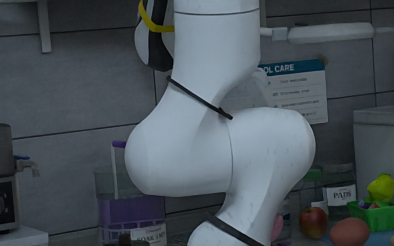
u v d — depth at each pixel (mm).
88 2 2176
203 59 1367
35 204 2133
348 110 2551
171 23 1770
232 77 1373
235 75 1374
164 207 2291
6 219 1818
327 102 2516
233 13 1362
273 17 2423
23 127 2112
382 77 2603
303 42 1995
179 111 1384
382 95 2605
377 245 2102
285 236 2221
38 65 2124
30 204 2127
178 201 2309
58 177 2157
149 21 1718
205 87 1372
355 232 2053
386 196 2247
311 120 2481
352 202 2311
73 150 2172
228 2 1349
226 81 1372
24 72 2109
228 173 1405
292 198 2447
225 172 1403
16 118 2104
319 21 2493
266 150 1409
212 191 1427
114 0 2208
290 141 1421
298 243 2178
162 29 1726
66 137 2162
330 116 2522
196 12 1356
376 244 2111
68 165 2167
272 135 1414
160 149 1382
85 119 2183
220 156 1394
